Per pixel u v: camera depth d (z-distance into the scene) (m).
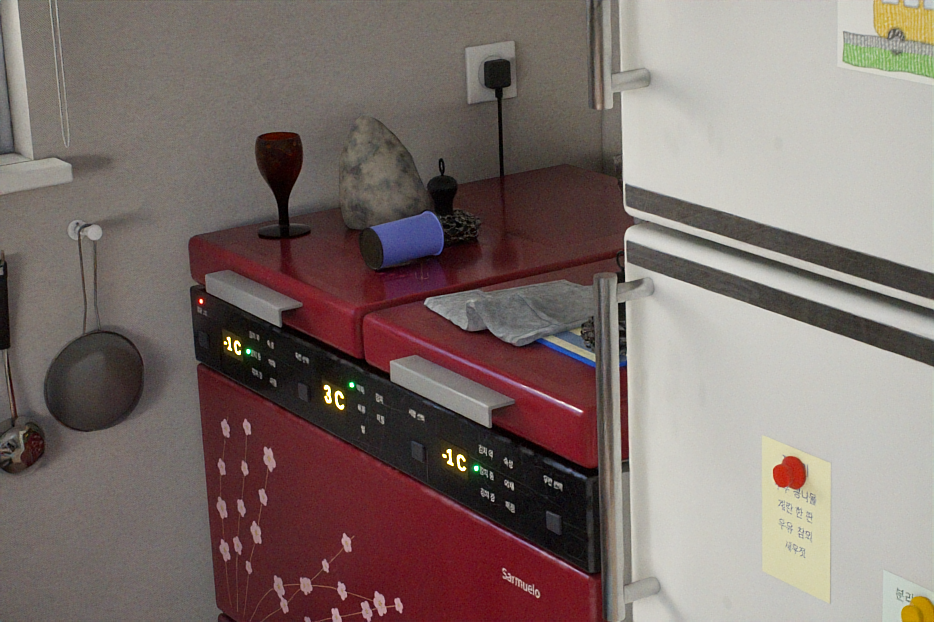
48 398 2.940
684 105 1.944
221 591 3.080
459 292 2.607
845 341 1.823
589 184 3.127
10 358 2.911
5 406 2.923
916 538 1.795
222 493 3.011
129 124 2.930
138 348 3.011
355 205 2.922
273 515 2.885
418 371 2.424
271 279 2.758
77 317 2.951
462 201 3.063
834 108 1.778
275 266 2.782
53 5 2.834
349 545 2.713
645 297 2.050
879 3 1.710
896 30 1.700
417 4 3.132
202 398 3.006
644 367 2.073
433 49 3.163
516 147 3.281
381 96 3.133
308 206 3.108
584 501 2.244
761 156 1.868
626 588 2.104
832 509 1.879
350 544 2.711
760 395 1.932
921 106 1.694
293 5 3.024
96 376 2.920
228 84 2.997
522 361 2.375
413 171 2.926
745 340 1.935
